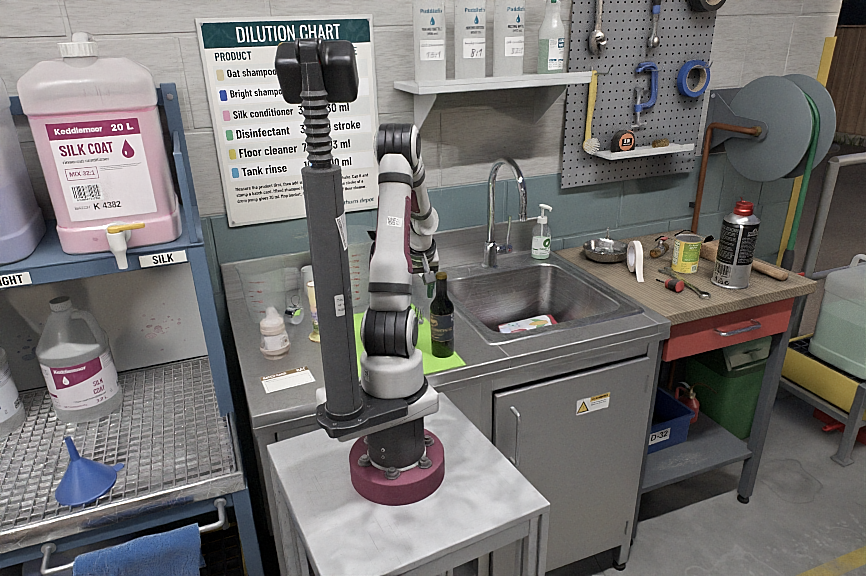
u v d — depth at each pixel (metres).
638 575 1.903
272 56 1.551
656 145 2.016
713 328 1.743
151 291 1.617
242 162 1.620
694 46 1.977
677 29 1.931
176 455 1.399
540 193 2.001
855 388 2.278
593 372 1.534
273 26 1.527
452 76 1.749
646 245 2.121
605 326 1.533
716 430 2.196
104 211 1.237
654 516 2.124
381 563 0.926
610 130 1.980
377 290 0.952
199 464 1.368
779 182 2.377
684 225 2.280
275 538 1.384
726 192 2.295
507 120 1.862
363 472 1.047
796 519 2.095
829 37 2.194
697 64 1.965
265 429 1.240
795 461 2.364
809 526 2.065
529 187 1.977
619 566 1.920
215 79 1.524
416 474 1.039
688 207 2.255
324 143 0.782
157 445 1.380
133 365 1.673
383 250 0.961
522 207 1.650
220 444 1.378
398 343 0.954
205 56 1.497
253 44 1.526
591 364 1.545
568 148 1.948
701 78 2.011
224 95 1.545
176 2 1.441
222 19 1.481
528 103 1.869
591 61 1.863
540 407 1.511
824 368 2.383
